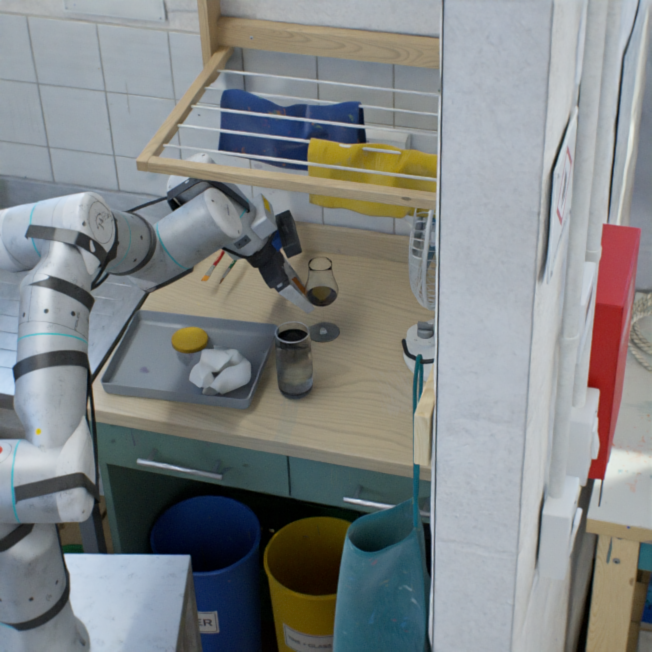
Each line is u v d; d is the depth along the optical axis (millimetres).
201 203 2583
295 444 2661
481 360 1589
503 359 1580
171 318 2935
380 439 2662
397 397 2751
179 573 2489
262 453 2728
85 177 3219
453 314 1563
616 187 2270
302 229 3109
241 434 2686
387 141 2899
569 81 1485
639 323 2900
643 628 3152
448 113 1420
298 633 3088
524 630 1932
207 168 2532
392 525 2004
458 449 1676
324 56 2833
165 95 3030
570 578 2702
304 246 3134
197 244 2594
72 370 2161
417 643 2105
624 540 2555
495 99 1396
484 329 1563
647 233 2909
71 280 2199
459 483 1707
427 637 2185
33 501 2093
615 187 2250
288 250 2717
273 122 2757
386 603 2072
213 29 2848
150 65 2997
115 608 2433
